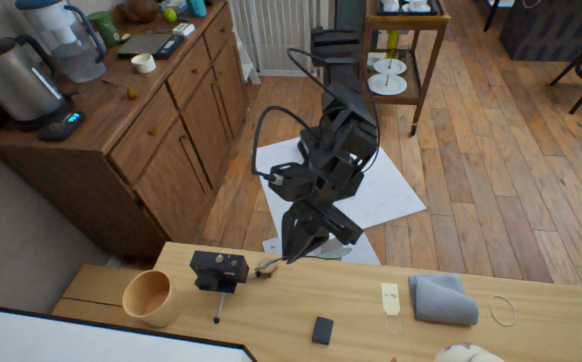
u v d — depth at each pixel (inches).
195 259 25.15
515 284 26.78
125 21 58.86
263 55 106.72
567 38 98.27
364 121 17.08
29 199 44.17
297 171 14.74
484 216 66.07
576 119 84.59
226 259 24.99
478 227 64.41
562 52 101.63
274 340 24.94
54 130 35.57
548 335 24.05
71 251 51.86
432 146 80.95
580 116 85.30
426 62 108.68
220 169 70.35
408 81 82.61
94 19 48.28
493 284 26.89
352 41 24.08
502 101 91.69
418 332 24.72
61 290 50.49
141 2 54.47
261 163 40.53
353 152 16.90
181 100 51.50
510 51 107.13
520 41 101.30
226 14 67.21
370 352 23.98
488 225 64.59
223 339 25.20
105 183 40.51
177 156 52.14
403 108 92.24
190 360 13.05
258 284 28.10
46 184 42.95
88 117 38.76
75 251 52.66
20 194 42.87
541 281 56.35
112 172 38.33
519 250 60.54
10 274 42.32
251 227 67.64
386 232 64.88
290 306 26.64
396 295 26.71
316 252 52.75
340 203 35.52
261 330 25.49
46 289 47.82
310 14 94.20
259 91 102.74
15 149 36.65
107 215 47.40
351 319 25.66
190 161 56.31
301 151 41.07
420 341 24.29
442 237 63.37
